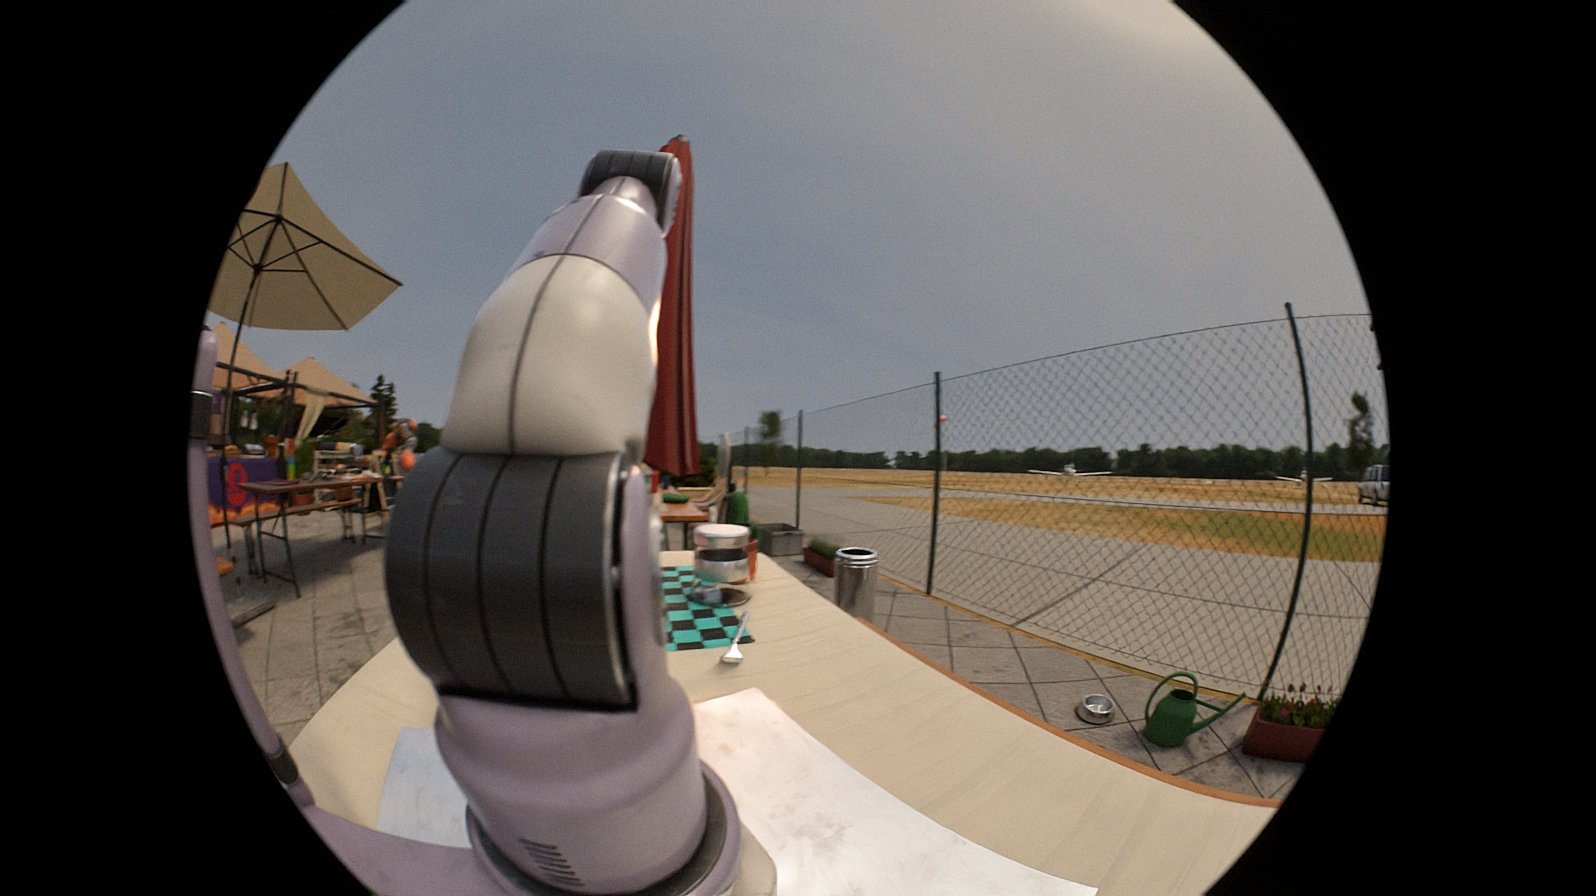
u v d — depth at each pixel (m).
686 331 1.403
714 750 0.241
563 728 0.061
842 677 0.389
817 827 0.161
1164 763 0.473
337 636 0.735
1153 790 0.096
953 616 2.235
